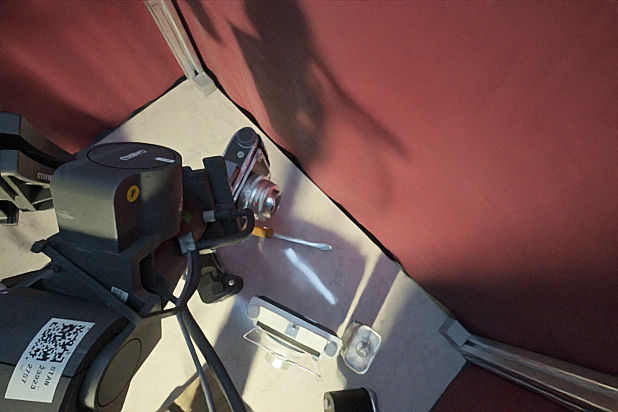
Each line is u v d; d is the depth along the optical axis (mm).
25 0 466
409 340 616
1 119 239
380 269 656
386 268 657
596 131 182
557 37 163
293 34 355
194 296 625
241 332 609
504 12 170
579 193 217
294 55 387
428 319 629
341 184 580
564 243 255
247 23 406
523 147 228
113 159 178
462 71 215
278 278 642
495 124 231
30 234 650
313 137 518
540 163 226
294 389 582
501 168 258
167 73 736
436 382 595
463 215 349
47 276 184
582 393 335
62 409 132
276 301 629
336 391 538
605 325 291
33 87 555
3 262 631
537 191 244
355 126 378
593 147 190
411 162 351
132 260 171
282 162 720
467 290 467
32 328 143
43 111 588
